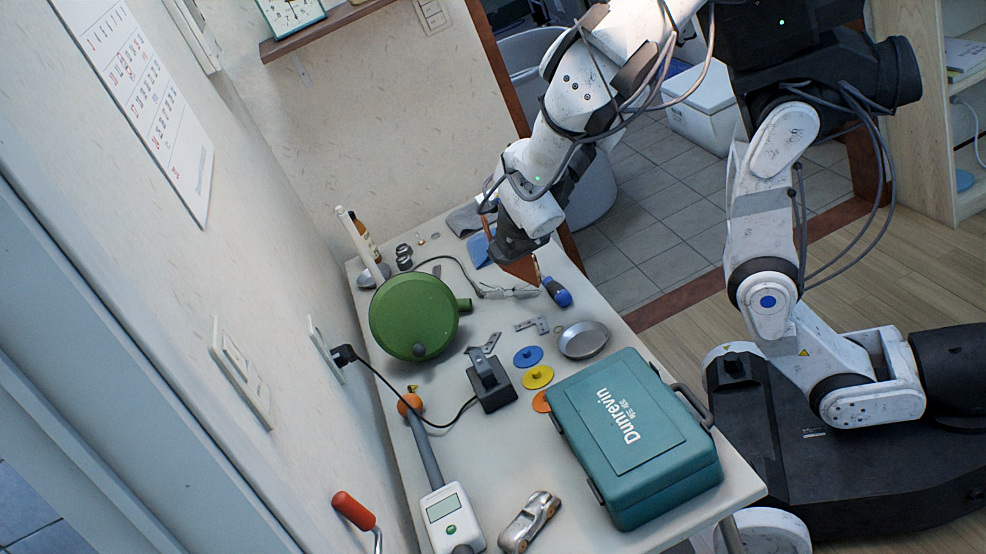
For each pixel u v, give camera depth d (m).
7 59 0.644
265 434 0.821
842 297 2.325
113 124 0.835
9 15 0.696
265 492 0.701
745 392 1.911
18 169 0.539
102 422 0.607
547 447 1.262
